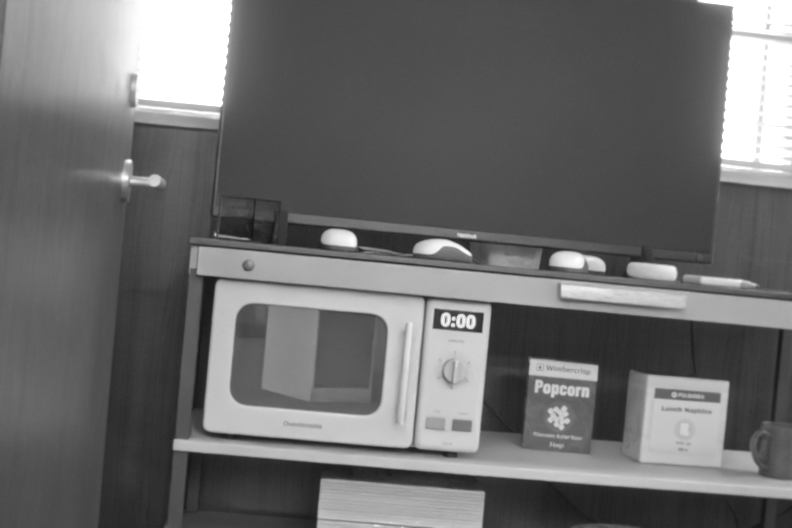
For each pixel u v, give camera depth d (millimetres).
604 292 2182
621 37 2401
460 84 2379
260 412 2195
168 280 2662
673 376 2421
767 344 2759
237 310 2191
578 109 2396
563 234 2397
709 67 2415
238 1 2347
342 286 2174
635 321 2737
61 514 1575
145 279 2658
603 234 2402
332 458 2181
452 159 2379
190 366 2171
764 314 2230
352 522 2311
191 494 2605
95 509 1974
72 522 1694
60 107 1286
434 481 2377
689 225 2415
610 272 2732
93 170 1591
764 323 2230
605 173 2401
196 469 2605
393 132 2371
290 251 2167
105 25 1570
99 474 1990
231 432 2192
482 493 2323
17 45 1034
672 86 2410
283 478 2684
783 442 2334
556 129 2394
